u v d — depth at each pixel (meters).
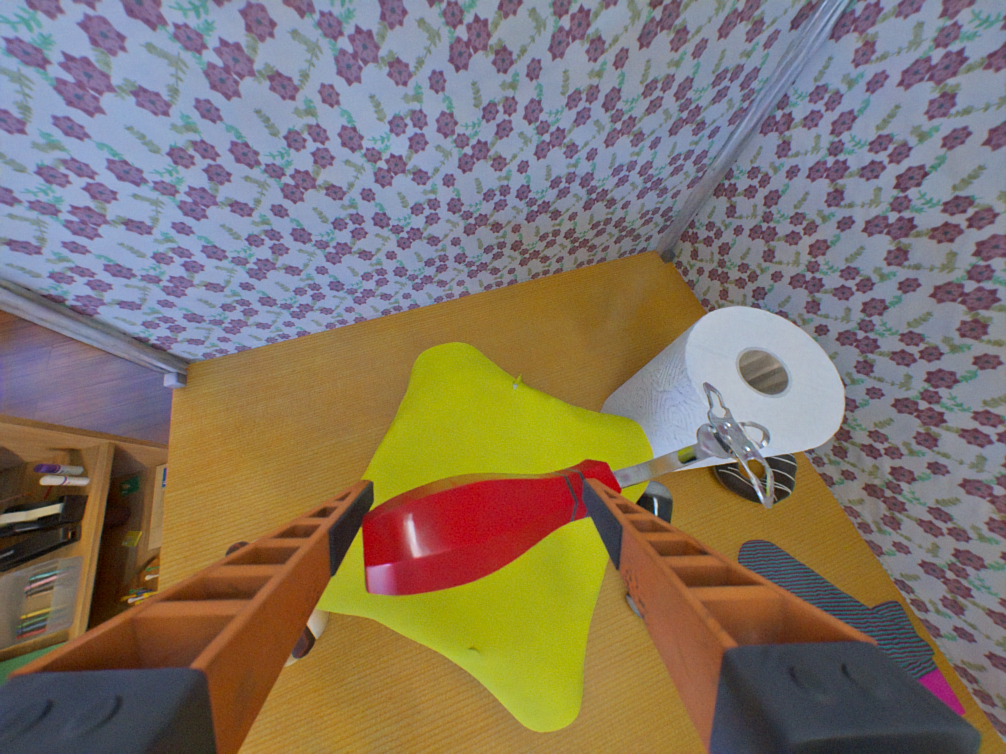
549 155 0.374
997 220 0.268
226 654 0.052
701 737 0.058
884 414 0.375
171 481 0.424
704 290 0.568
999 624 0.333
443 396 0.285
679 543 0.085
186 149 0.262
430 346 0.523
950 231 0.293
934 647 0.387
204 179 0.285
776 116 0.395
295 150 0.287
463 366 0.304
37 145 0.233
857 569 0.418
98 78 0.214
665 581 0.070
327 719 0.338
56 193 0.260
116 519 0.996
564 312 0.562
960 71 0.265
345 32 0.232
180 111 0.241
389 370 0.503
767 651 0.053
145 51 0.211
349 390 0.487
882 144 0.318
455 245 0.452
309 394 0.481
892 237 0.329
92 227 0.290
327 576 0.087
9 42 0.191
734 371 0.271
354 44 0.239
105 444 0.860
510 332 0.541
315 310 0.477
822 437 0.250
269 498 0.421
